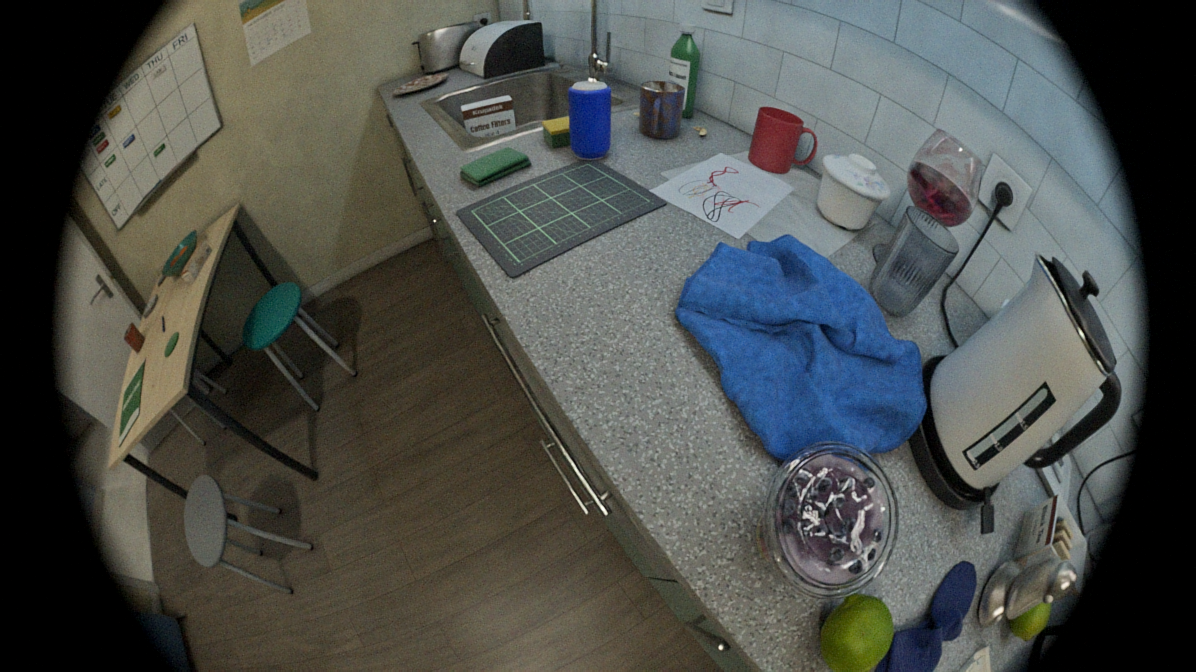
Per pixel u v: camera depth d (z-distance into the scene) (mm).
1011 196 231
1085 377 73
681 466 266
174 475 879
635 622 847
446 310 1561
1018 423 140
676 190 496
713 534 233
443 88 941
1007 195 233
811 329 309
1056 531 107
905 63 297
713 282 353
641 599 891
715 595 205
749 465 264
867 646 125
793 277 369
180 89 421
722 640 240
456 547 975
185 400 1088
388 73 1142
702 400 300
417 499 1061
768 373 290
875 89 374
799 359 317
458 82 972
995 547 165
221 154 813
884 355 299
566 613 866
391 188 1551
